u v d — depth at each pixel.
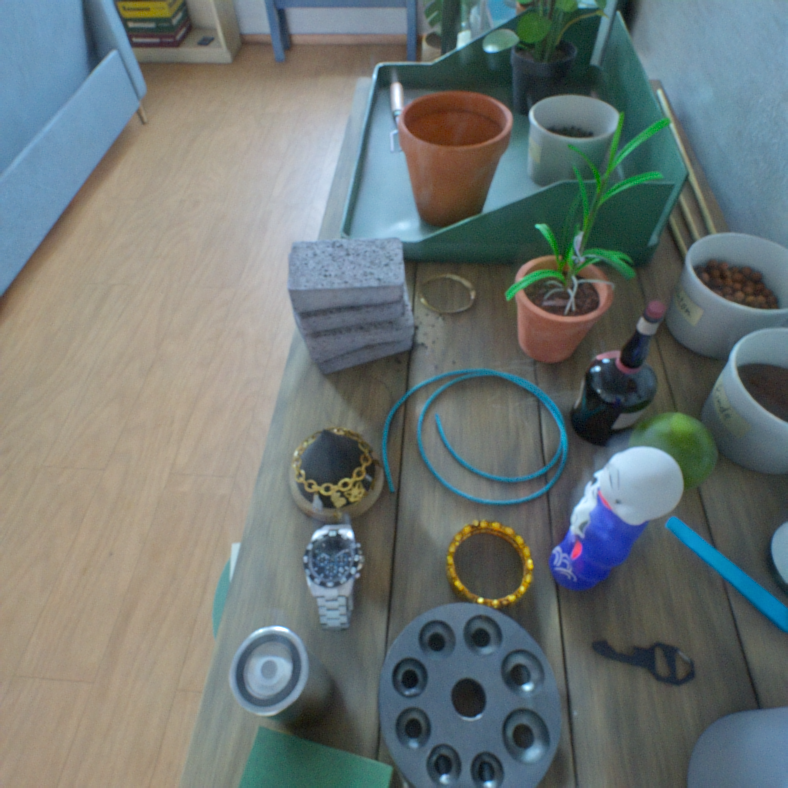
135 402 1.624
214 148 2.474
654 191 0.570
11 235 1.771
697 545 0.432
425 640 0.401
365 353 0.572
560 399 0.548
